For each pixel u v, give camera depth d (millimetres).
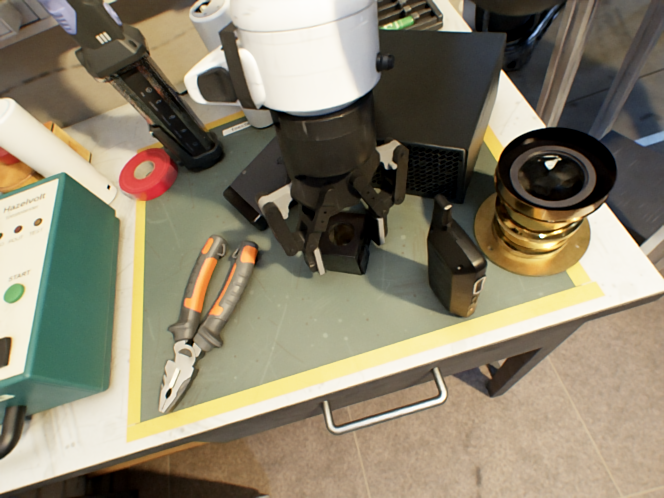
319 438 1126
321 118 246
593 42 1589
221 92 254
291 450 1128
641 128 1354
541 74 1574
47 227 396
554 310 339
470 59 385
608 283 339
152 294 449
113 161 584
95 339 393
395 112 375
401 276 388
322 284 404
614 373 1031
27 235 397
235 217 475
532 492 955
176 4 548
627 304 332
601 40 1584
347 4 200
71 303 379
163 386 380
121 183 525
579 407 1014
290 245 327
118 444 375
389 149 326
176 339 392
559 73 747
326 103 230
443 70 387
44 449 390
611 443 963
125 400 395
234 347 394
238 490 1111
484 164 427
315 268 368
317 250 349
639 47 935
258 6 199
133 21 553
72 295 383
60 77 593
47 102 621
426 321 361
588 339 1084
